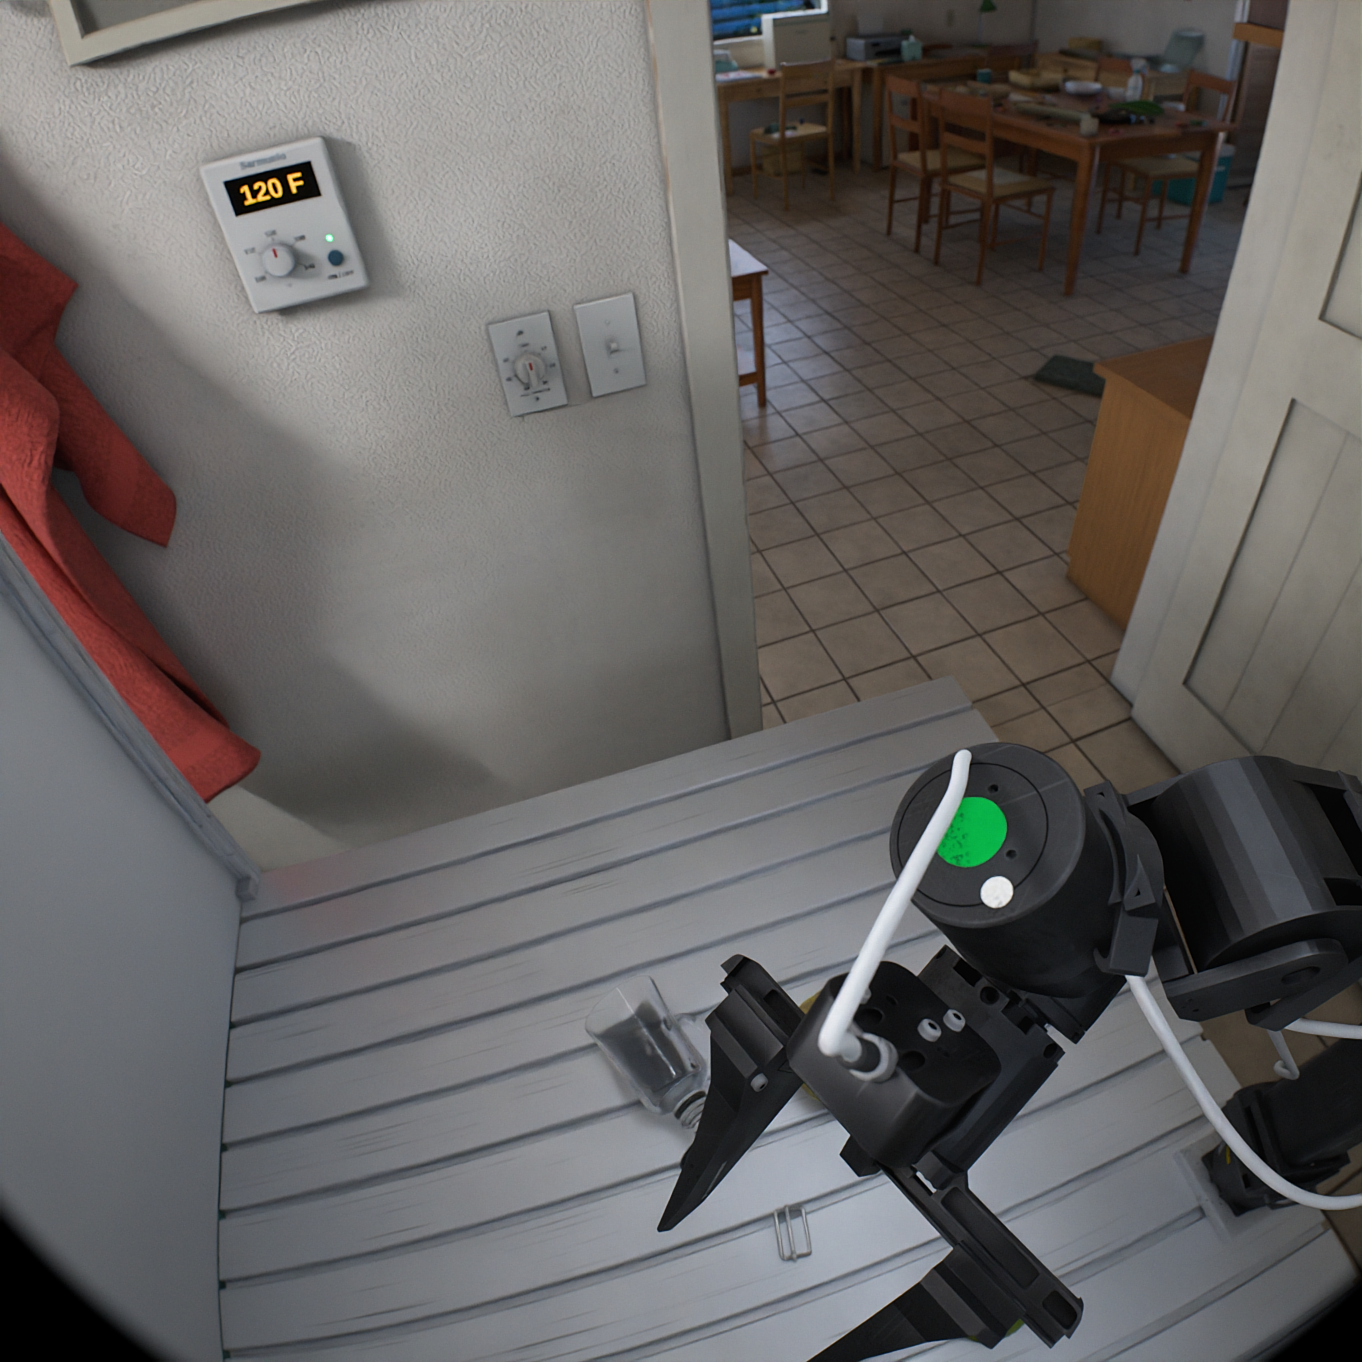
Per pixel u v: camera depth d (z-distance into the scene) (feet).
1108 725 6.405
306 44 2.237
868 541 8.463
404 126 2.470
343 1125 2.280
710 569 3.977
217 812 3.894
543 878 2.885
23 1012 1.631
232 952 2.708
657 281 3.061
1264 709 5.033
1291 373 4.178
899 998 0.767
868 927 2.644
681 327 3.199
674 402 3.393
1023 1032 0.864
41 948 1.769
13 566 1.963
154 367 2.630
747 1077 0.929
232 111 2.273
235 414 2.825
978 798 0.830
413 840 3.050
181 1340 1.644
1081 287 13.115
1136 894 0.779
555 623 3.892
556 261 2.893
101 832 2.163
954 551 8.216
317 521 3.180
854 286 13.837
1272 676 4.905
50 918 1.838
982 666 7.004
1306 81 3.633
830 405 10.731
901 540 8.425
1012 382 10.794
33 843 1.858
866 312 12.947
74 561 2.547
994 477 9.145
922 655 7.167
